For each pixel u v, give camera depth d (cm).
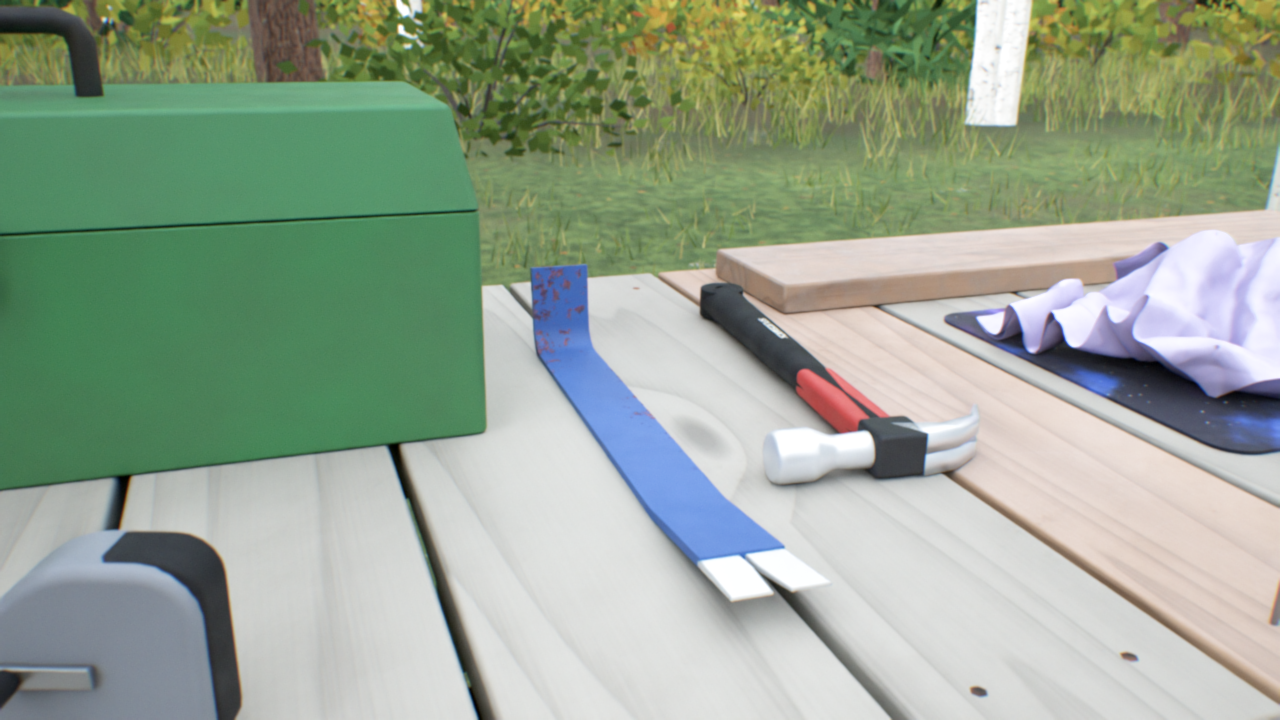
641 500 53.4
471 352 59.8
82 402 53.8
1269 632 43.4
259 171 53.6
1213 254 73.6
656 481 55.1
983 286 92.0
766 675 40.1
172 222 52.5
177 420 55.6
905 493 55.1
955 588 46.3
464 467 57.4
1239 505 54.3
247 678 39.5
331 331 56.8
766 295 88.4
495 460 58.3
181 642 33.2
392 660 40.7
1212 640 42.8
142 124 51.6
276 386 56.8
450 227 57.2
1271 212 117.9
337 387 57.9
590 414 63.8
